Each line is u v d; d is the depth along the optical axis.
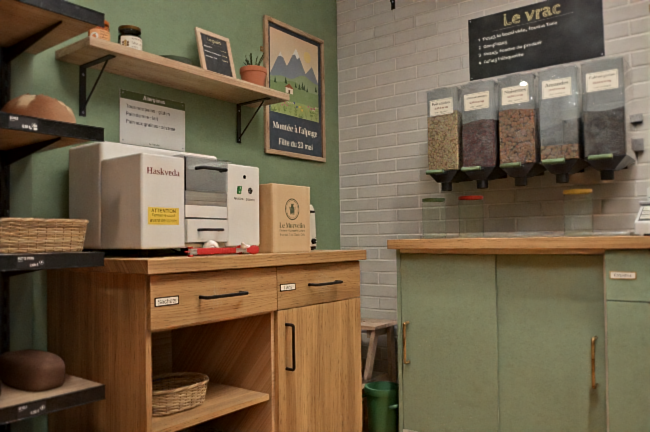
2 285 1.693
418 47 2.862
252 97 2.423
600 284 1.884
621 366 1.801
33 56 1.813
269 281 1.852
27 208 1.775
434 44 2.808
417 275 2.281
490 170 2.359
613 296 1.820
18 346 1.738
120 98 2.060
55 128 1.430
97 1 2.001
